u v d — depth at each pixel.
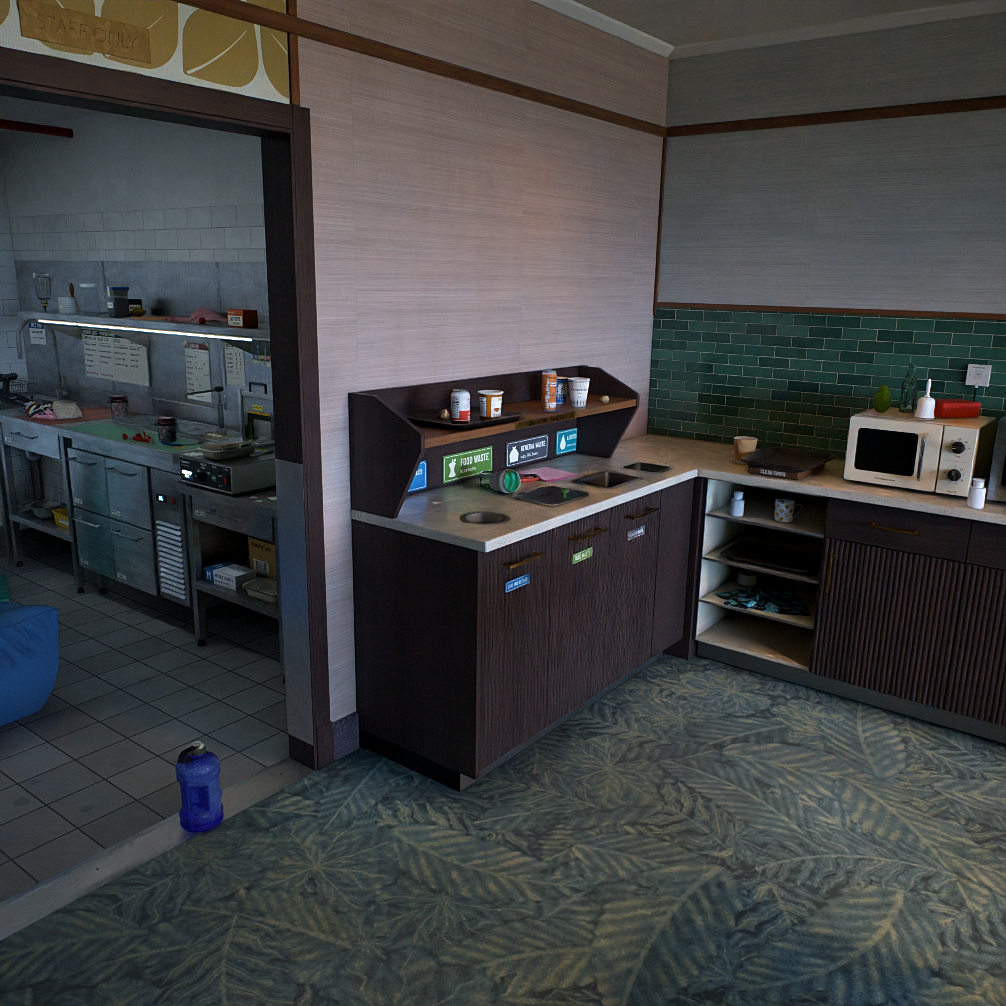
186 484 3.947
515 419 3.242
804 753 3.314
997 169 3.515
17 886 2.524
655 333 4.543
